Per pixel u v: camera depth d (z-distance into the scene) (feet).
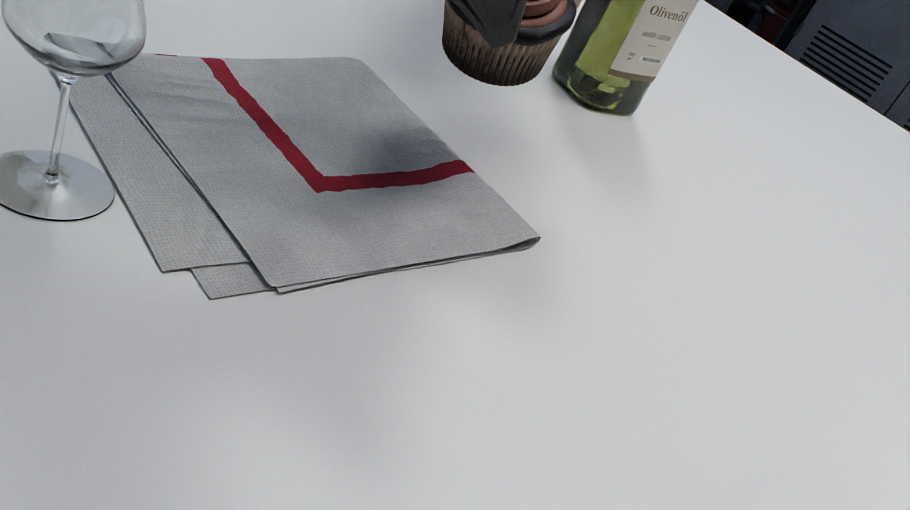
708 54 3.129
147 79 1.444
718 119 2.548
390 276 1.288
